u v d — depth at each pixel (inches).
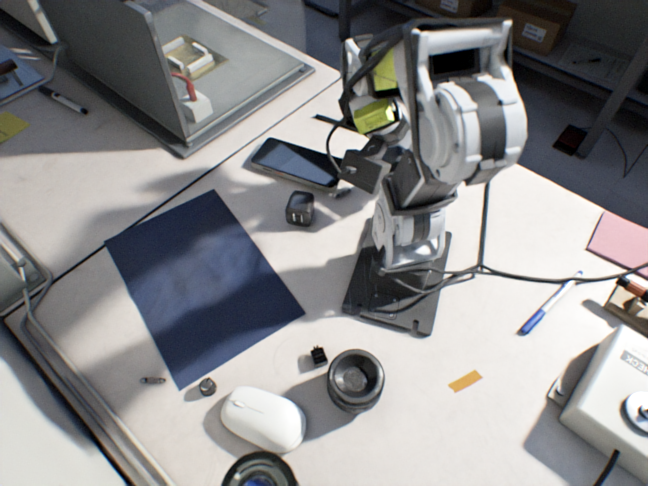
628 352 21.45
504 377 22.94
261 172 31.13
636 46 89.30
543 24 83.18
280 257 27.10
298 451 20.92
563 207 29.40
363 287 25.51
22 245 27.24
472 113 13.54
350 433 21.38
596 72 83.59
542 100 91.43
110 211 29.11
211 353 23.58
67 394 22.39
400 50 15.27
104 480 17.90
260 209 29.24
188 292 25.64
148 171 31.16
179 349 23.70
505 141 13.85
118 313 24.94
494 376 22.97
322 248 27.49
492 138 13.71
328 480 20.23
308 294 25.66
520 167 31.47
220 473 20.38
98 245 27.57
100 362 23.34
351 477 20.30
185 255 27.11
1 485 10.41
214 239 27.79
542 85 94.27
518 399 22.31
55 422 18.59
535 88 93.68
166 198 29.75
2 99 35.54
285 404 21.02
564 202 29.64
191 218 28.72
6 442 12.65
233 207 29.33
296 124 34.00
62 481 13.91
